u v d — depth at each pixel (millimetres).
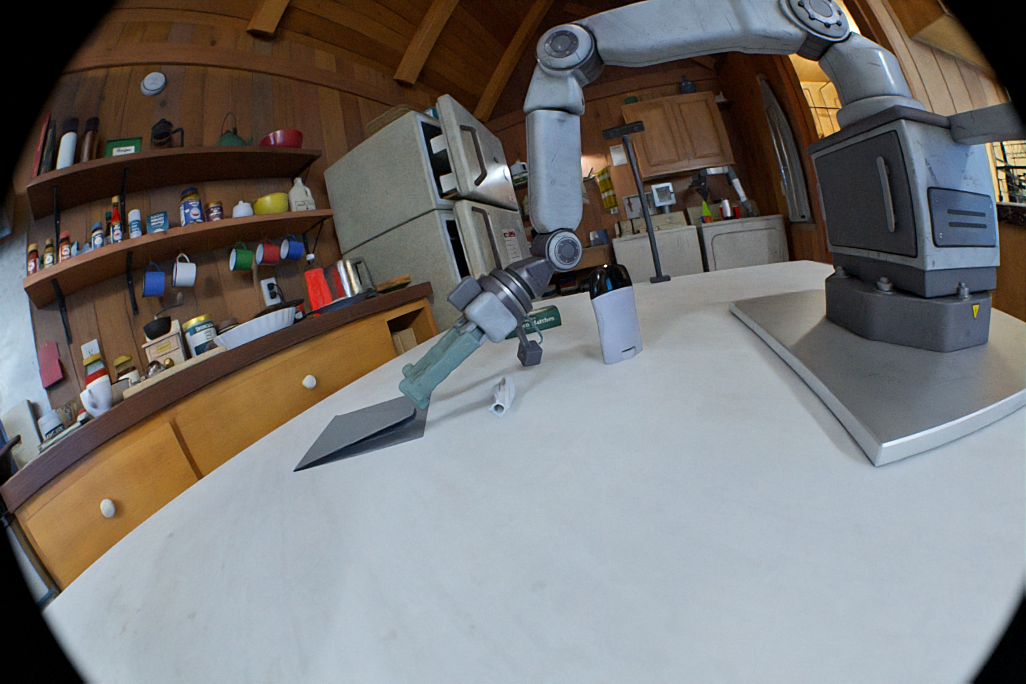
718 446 192
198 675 58
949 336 124
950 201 93
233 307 979
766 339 310
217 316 911
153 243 529
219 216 803
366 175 1228
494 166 1462
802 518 114
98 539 162
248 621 109
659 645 88
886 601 52
